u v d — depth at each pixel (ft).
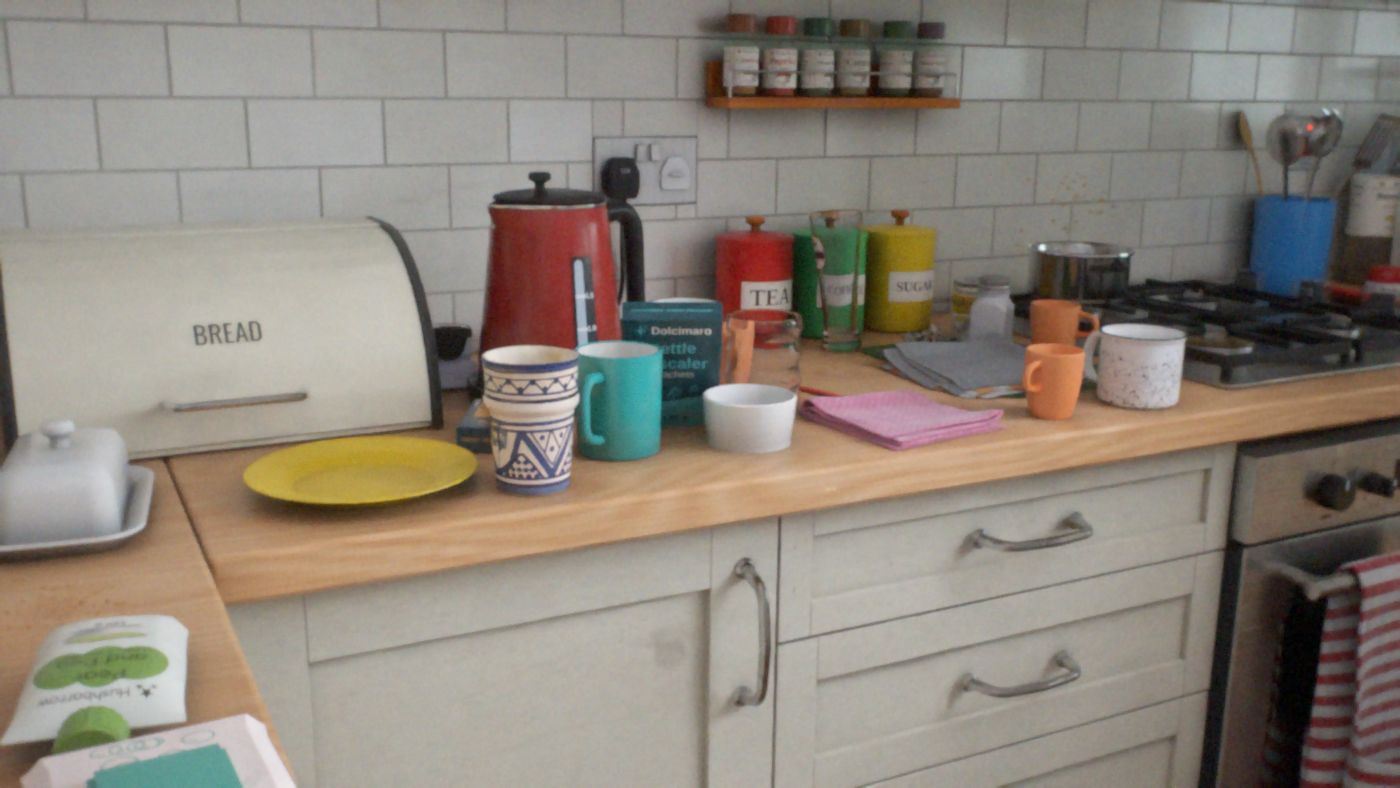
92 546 3.074
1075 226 6.748
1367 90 7.545
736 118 5.716
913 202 6.247
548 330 4.364
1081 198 6.725
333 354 4.078
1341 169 7.589
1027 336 5.859
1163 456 4.694
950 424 4.210
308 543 3.195
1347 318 6.332
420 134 5.097
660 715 3.961
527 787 3.800
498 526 3.405
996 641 4.545
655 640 3.894
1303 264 7.007
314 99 4.890
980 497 4.332
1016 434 4.255
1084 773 4.906
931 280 5.939
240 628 3.283
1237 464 4.884
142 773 1.794
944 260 6.411
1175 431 4.503
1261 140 7.236
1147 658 4.929
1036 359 4.391
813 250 5.671
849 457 3.974
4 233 4.174
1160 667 4.938
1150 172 6.908
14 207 4.510
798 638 4.109
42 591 2.879
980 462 4.124
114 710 2.144
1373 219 7.396
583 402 3.752
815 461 3.928
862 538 4.173
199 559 3.079
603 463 3.881
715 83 5.588
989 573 4.425
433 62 5.062
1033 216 6.606
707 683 3.999
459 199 5.225
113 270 3.963
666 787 4.029
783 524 3.986
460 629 3.564
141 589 2.897
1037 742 4.714
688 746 4.034
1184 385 4.974
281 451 3.752
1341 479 4.958
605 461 3.902
